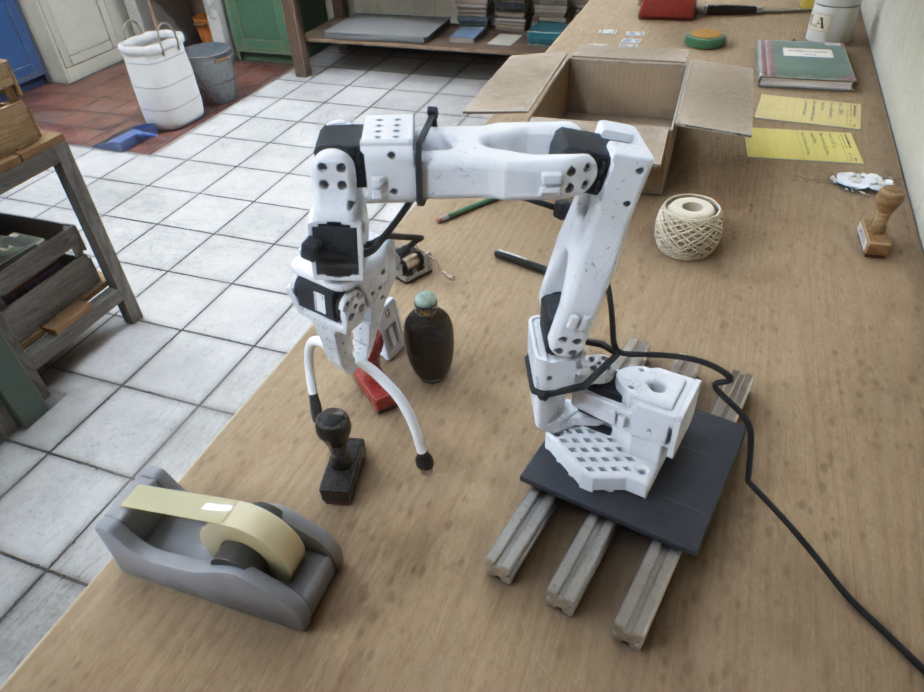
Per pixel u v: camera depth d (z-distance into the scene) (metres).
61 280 2.034
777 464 0.547
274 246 2.619
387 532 0.514
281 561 0.441
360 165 0.371
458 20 4.032
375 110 3.666
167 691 0.430
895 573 0.470
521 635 0.448
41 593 1.513
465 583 0.478
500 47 3.743
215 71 3.706
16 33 3.996
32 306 1.959
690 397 0.473
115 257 2.141
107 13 4.386
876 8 1.354
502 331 0.694
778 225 0.830
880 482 0.530
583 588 0.463
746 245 0.798
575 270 0.412
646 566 0.460
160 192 3.018
